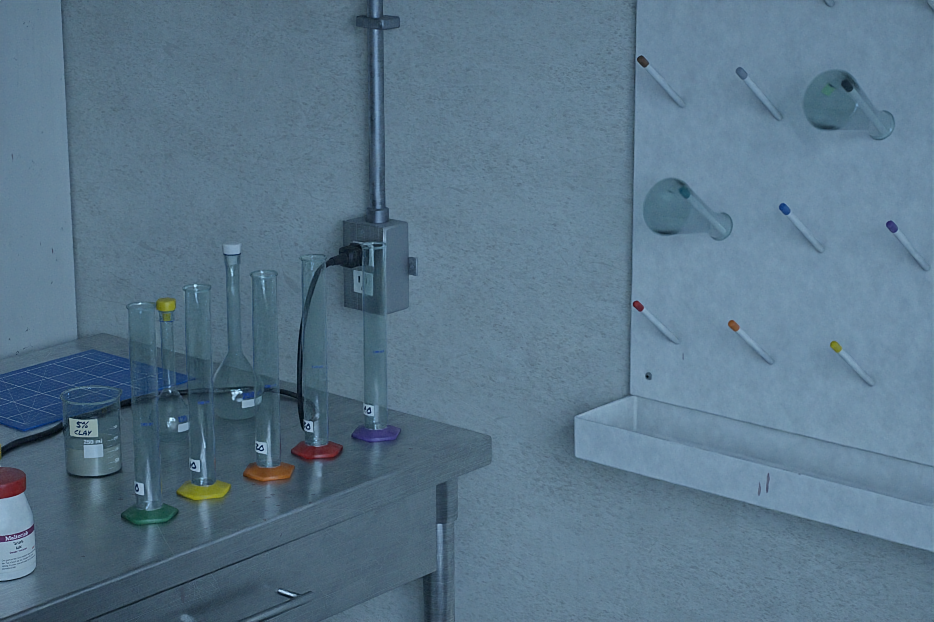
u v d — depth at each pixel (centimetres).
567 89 263.0
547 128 266.2
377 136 280.8
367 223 283.0
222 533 247.6
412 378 289.5
